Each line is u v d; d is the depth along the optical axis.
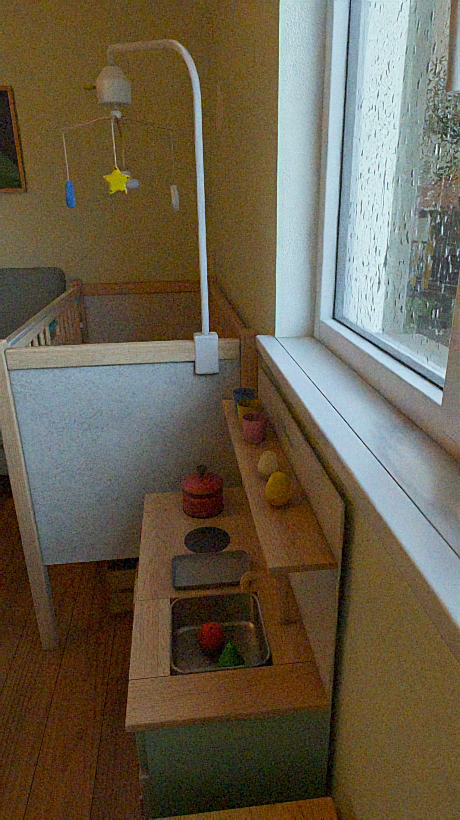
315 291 1.123
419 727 0.517
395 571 0.555
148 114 2.449
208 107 2.465
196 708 0.780
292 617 0.950
